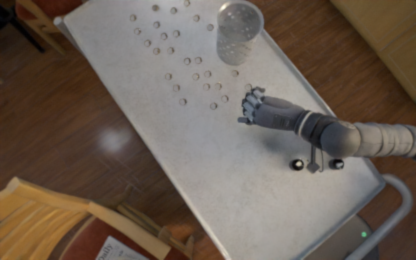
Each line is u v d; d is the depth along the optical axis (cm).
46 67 160.0
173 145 68.6
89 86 158.3
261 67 73.2
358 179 68.2
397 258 143.9
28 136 151.9
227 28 71.8
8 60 160.5
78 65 160.6
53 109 155.2
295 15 170.3
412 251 144.8
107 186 148.0
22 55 161.3
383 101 161.1
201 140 69.0
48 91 157.2
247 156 68.6
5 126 152.6
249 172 67.8
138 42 73.6
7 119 153.4
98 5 75.6
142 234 82.0
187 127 69.6
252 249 64.5
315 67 163.9
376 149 51.4
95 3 75.6
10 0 168.5
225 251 64.1
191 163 67.9
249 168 68.0
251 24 67.6
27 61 160.6
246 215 65.9
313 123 51.1
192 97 71.1
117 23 74.6
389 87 163.0
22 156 149.6
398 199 150.2
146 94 71.0
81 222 144.0
